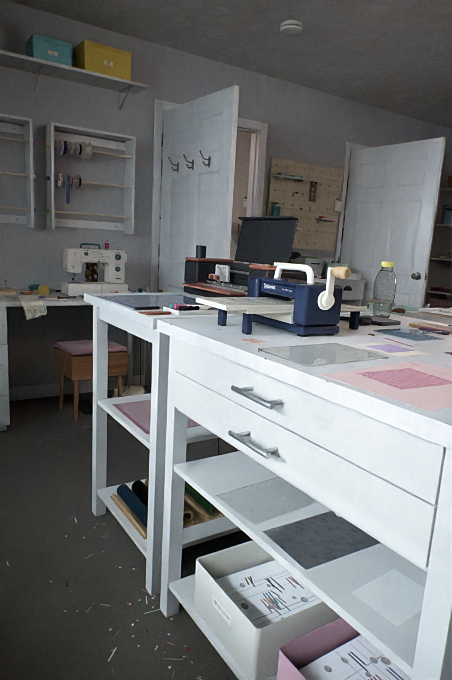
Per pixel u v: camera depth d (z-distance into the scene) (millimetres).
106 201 3503
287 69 3831
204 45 3458
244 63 3757
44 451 2654
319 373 898
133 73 3432
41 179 3249
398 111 4792
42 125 3190
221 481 1357
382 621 877
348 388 812
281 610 1325
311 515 1211
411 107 4636
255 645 1162
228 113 2974
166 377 1498
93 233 3498
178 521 1490
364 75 3863
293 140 4257
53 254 3381
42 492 2235
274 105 4088
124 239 3627
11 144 3117
